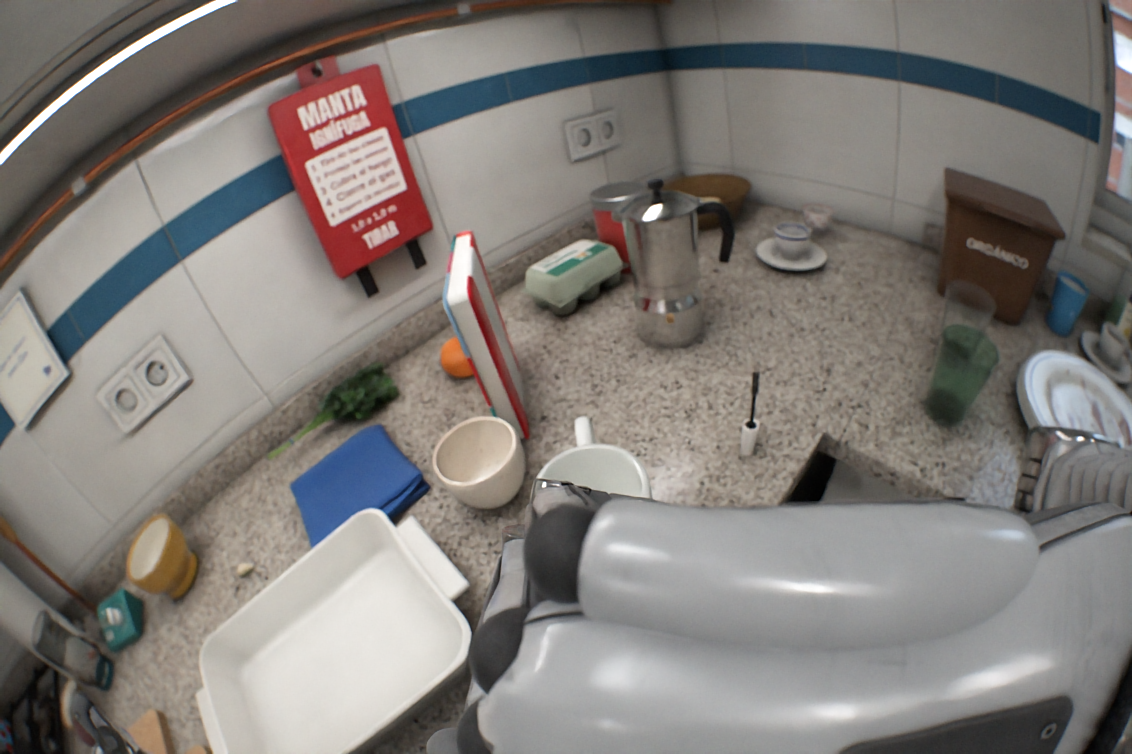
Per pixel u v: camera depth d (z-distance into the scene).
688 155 0.994
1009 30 0.268
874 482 0.430
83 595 0.317
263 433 0.559
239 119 0.383
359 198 0.518
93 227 0.278
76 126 0.156
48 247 0.226
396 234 0.579
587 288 0.671
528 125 0.702
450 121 0.604
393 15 0.454
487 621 0.063
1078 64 0.186
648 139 0.918
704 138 0.927
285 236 0.502
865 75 0.554
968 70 0.387
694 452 0.433
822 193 0.790
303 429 0.601
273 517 0.466
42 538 0.260
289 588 0.333
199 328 0.450
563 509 0.063
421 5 0.471
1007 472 0.294
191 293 0.426
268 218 0.474
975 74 0.380
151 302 0.383
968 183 0.433
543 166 0.763
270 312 0.526
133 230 0.329
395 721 0.230
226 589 0.380
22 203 0.153
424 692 0.240
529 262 0.812
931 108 0.493
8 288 0.180
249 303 0.497
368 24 0.438
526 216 0.784
